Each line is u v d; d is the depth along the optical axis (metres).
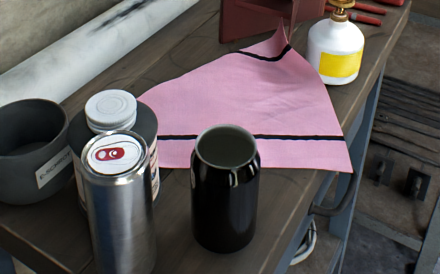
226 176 0.438
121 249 0.426
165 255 0.488
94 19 0.783
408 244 1.339
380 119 1.700
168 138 0.625
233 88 0.710
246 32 0.823
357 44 0.701
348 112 0.678
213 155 0.507
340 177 1.161
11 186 0.521
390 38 0.845
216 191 0.442
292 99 0.697
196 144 0.459
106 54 0.748
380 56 0.797
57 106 0.573
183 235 0.508
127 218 0.411
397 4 0.931
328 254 1.204
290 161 0.596
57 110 0.577
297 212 0.549
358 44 0.702
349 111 0.680
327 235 1.249
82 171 0.400
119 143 0.422
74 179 0.568
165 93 0.688
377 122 1.703
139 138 0.427
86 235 0.506
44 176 0.523
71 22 0.806
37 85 0.653
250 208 0.466
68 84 0.691
